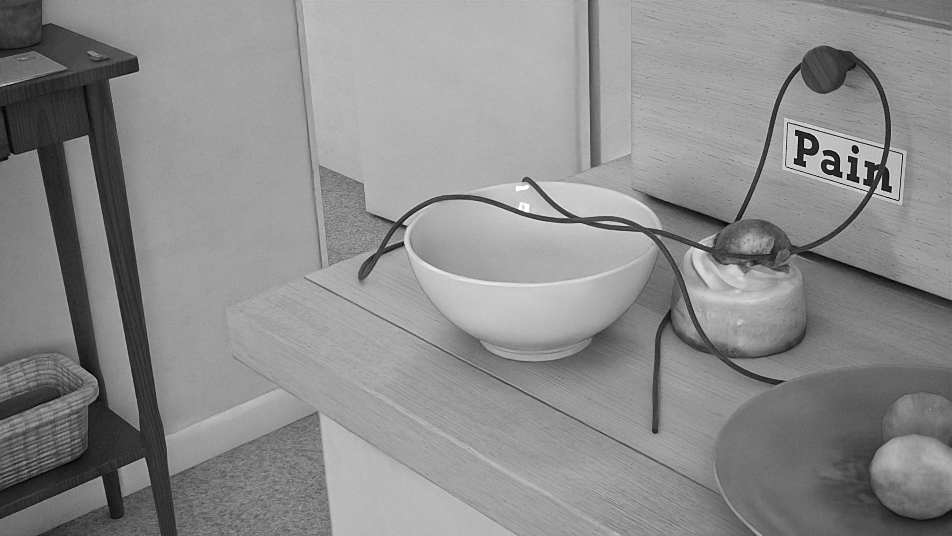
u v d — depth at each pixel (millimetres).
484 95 2965
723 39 931
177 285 2317
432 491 847
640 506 695
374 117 3243
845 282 906
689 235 984
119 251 1944
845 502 679
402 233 3286
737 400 781
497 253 898
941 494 648
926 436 650
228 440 2463
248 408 2474
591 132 2875
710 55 943
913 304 875
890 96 846
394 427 801
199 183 2288
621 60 2832
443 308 808
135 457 2070
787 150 918
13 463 1978
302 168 2412
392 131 3215
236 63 2268
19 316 2149
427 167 3171
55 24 2052
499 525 802
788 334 825
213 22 2219
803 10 875
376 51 3161
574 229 897
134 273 1967
